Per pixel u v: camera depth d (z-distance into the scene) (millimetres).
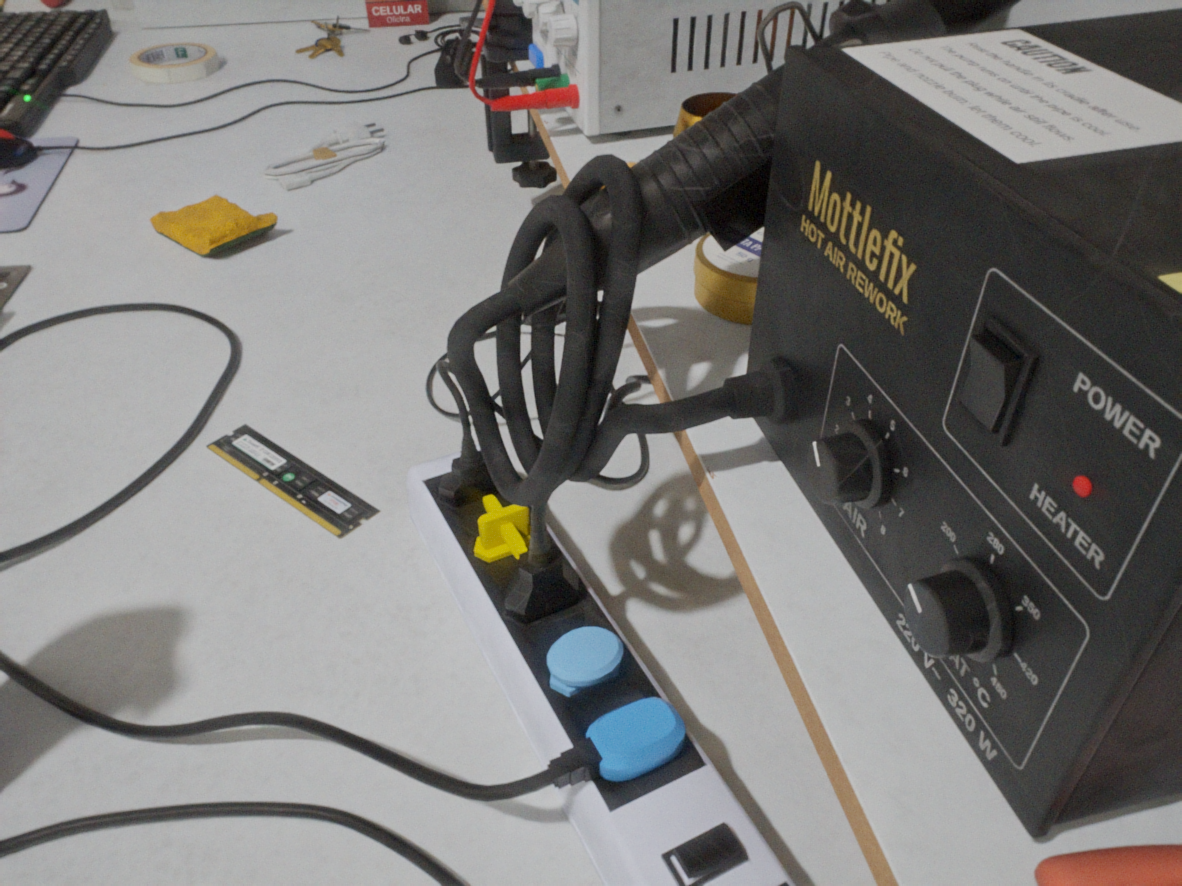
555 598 437
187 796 417
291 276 777
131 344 699
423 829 403
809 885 384
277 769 426
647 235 340
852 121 259
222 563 525
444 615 494
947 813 249
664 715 380
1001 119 242
